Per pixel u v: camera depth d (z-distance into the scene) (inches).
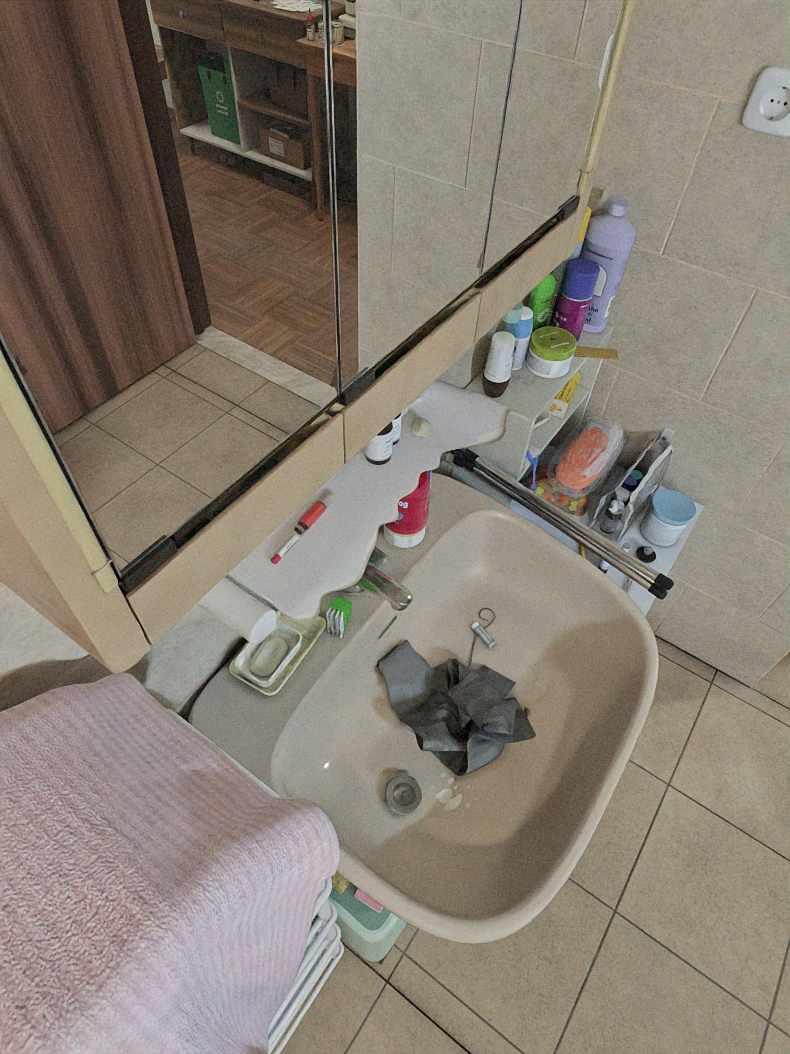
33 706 21.42
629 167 45.01
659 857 59.16
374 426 24.49
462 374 45.27
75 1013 15.16
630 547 55.44
